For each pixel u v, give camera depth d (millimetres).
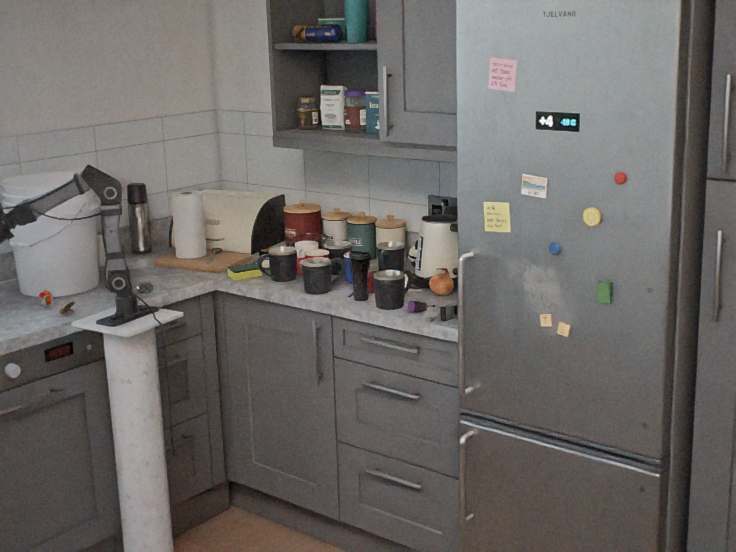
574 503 2718
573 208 2535
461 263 2721
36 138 3648
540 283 2640
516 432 2790
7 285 3567
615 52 2380
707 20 2382
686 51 2317
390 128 3308
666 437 2538
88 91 3795
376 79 3683
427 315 3090
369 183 3837
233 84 4191
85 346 3217
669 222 2386
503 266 2701
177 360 3461
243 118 4185
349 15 3434
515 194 2632
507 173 2633
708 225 2437
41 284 3392
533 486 2791
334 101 3616
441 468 3125
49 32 3639
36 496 3165
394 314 3109
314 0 3720
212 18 4187
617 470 2614
